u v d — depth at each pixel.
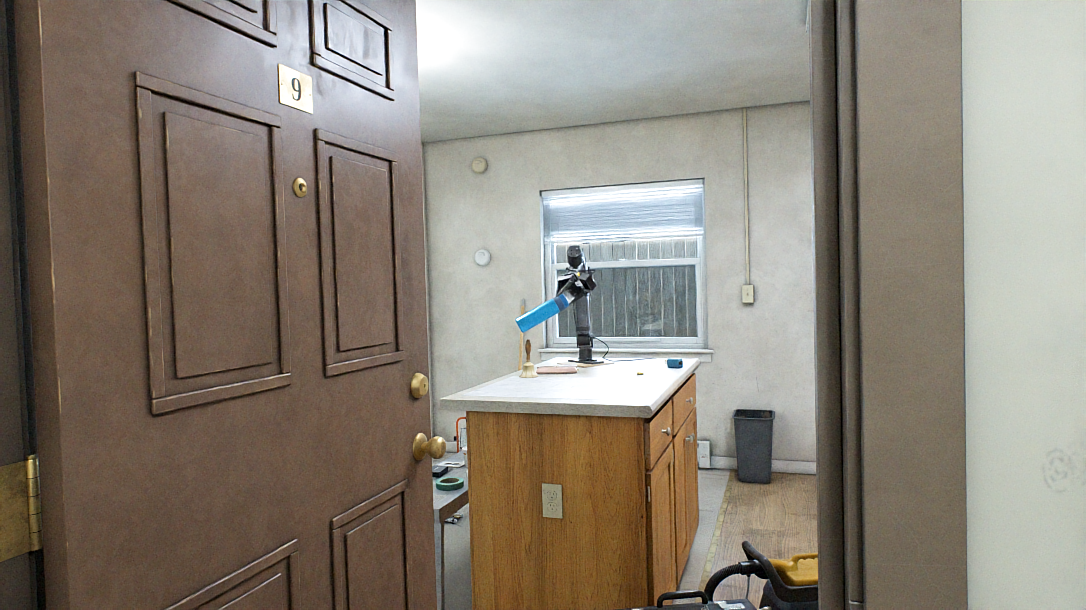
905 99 0.392
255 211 1.149
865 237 0.402
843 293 0.423
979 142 0.391
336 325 1.360
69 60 0.858
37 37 0.826
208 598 1.039
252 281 1.139
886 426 0.402
